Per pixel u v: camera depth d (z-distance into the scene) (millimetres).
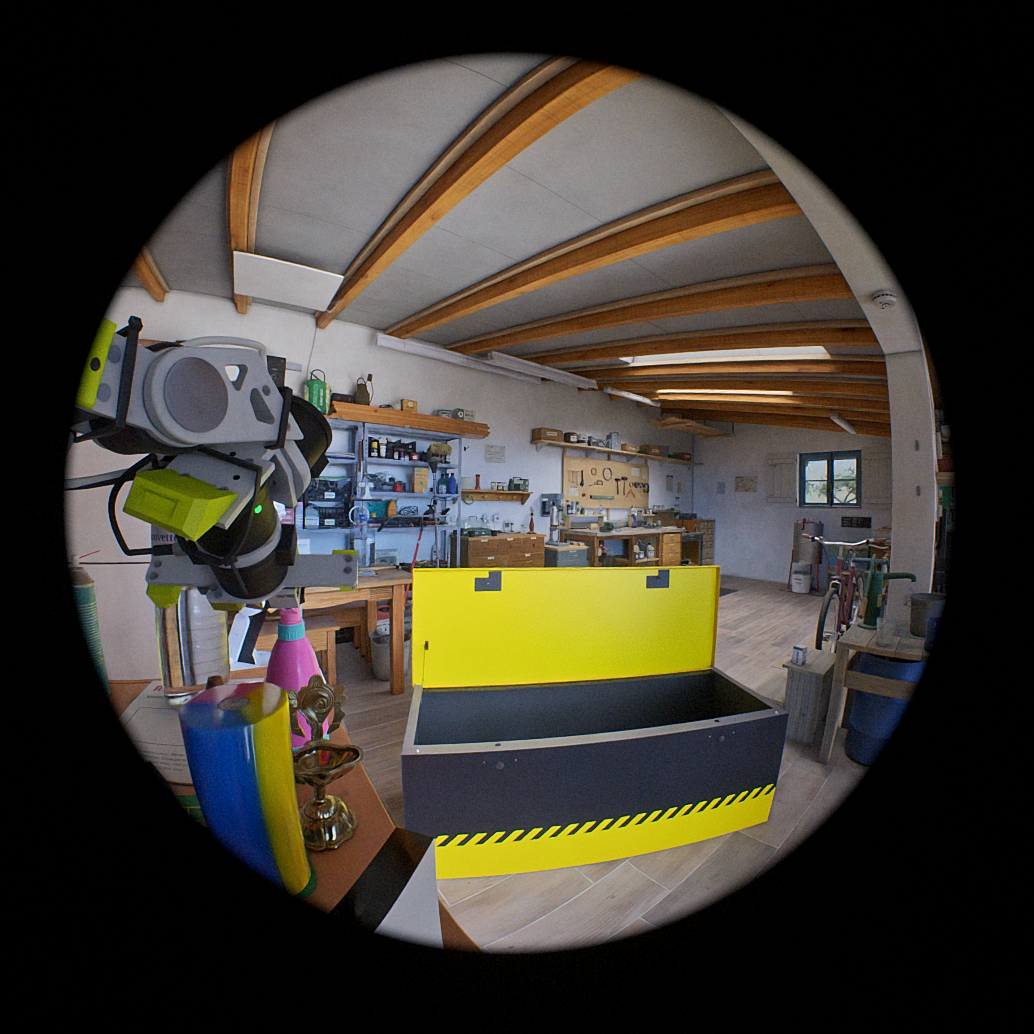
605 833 1206
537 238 1717
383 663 2622
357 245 1974
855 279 1215
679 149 996
